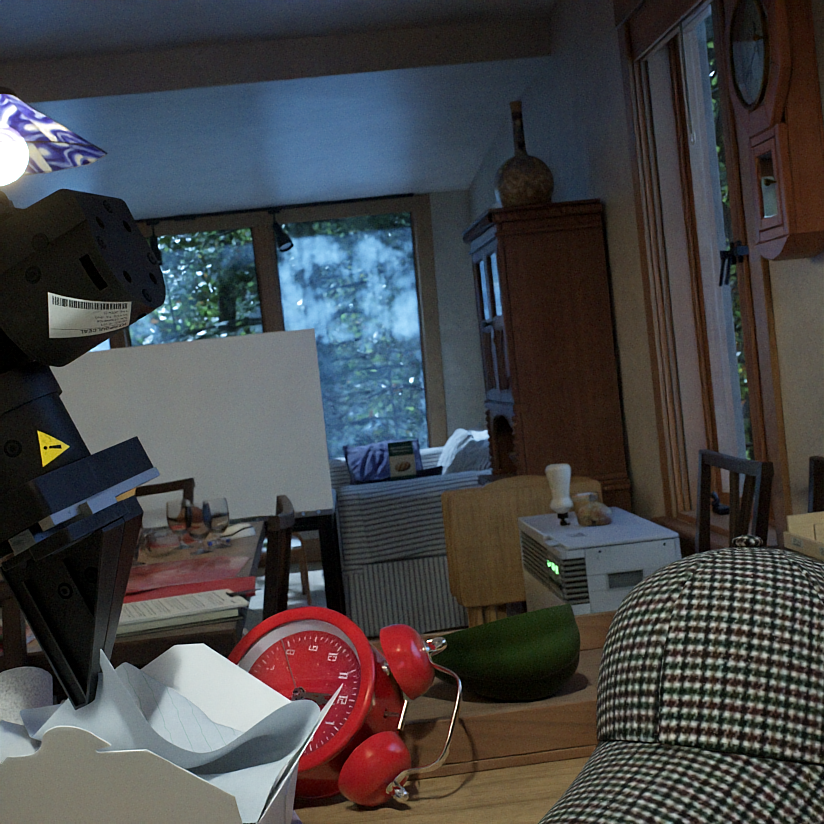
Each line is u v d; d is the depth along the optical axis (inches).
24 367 27.53
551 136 231.70
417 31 223.07
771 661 28.13
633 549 150.49
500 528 185.74
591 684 43.85
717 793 27.11
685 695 28.31
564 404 198.13
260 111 246.36
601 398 198.47
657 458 183.78
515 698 42.38
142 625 101.44
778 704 27.97
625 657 29.50
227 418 189.08
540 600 168.25
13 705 33.13
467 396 358.77
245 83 221.70
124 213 28.05
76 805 25.27
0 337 27.52
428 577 251.65
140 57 220.18
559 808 27.58
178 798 25.02
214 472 189.21
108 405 188.40
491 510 185.73
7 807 25.39
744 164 134.65
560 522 166.99
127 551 28.33
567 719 37.09
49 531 26.60
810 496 118.25
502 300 197.61
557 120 225.35
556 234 197.45
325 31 219.14
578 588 150.26
